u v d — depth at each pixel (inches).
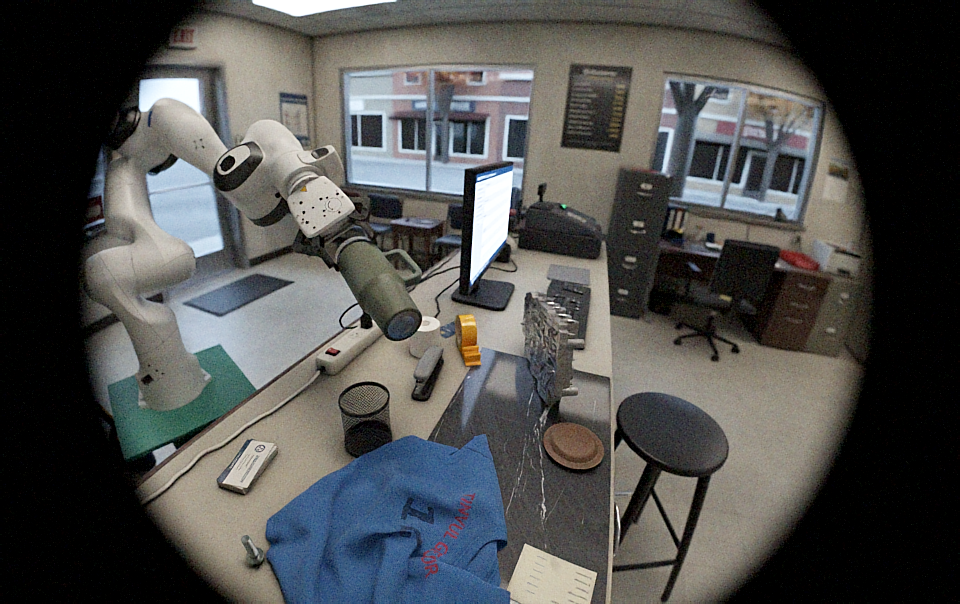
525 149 145.88
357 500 18.54
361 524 16.37
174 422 27.70
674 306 141.49
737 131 118.82
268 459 20.65
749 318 124.42
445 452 22.74
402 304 19.02
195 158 26.72
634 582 46.11
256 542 16.03
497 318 41.17
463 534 17.61
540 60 130.29
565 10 112.28
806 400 85.86
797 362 104.41
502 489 20.52
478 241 36.97
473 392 28.64
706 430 37.43
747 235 120.26
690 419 39.17
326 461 21.48
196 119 25.79
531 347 31.74
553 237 66.11
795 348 109.20
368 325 34.22
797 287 102.97
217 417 29.14
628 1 97.36
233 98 126.32
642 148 129.87
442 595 14.22
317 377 29.13
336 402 26.57
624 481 63.57
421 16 128.61
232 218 140.96
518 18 125.04
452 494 19.49
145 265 25.16
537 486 20.83
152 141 27.13
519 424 25.65
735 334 121.23
